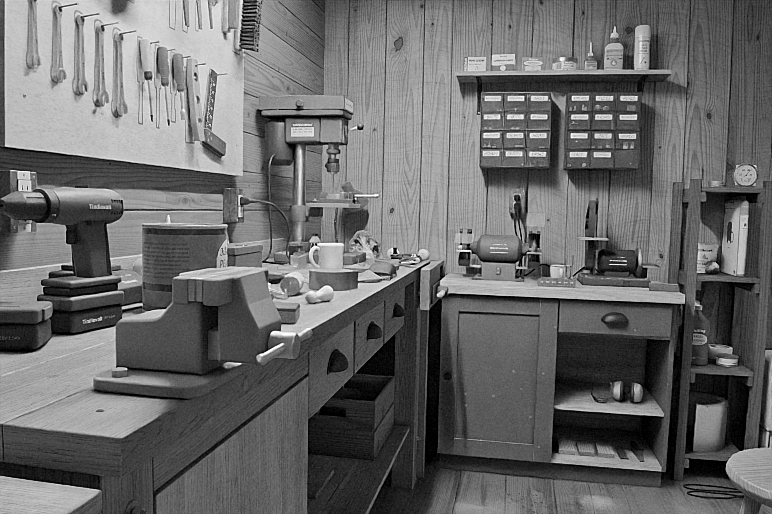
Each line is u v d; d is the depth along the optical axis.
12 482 0.555
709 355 2.869
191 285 0.679
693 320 2.651
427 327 2.654
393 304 2.007
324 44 3.219
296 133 2.375
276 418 1.030
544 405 2.658
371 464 2.174
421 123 3.157
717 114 2.895
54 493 0.537
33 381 0.728
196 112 1.834
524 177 3.079
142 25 1.603
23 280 1.258
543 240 3.082
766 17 2.827
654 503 2.492
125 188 1.622
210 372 0.735
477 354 2.705
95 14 1.356
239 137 2.200
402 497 2.516
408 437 2.577
